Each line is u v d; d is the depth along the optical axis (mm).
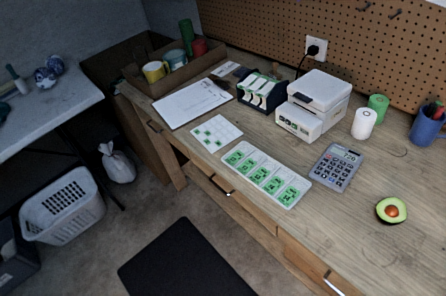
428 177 617
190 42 1204
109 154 1816
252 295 1297
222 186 883
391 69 712
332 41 812
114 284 1428
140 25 1877
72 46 1619
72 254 1592
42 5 1365
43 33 1452
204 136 842
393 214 522
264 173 699
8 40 1323
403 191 603
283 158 733
